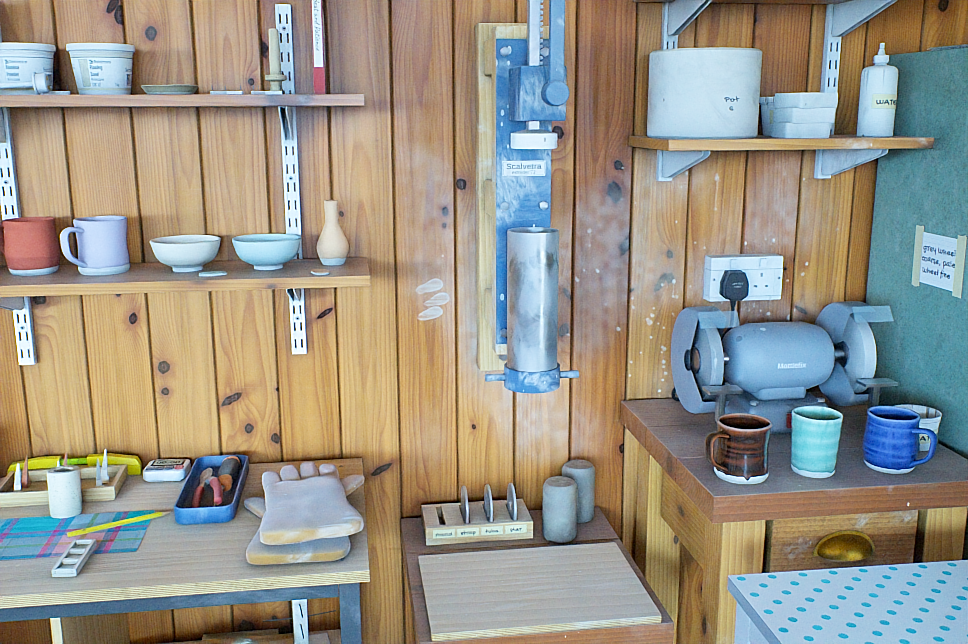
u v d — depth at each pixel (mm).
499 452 1879
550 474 1905
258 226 1718
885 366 1837
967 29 1829
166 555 1424
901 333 1780
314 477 1602
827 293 1906
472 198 1762
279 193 1710
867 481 1462
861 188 1868
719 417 1487
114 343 1726
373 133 1711
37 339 1705
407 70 1696
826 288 1904
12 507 1599
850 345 1703
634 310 1855
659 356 1884
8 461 1745
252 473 1745
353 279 1542
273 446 1811
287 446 1814
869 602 1189
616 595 1538
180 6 1619
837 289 1908
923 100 1688
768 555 1489
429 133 1726
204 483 1649
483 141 1697
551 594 1542
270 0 1638
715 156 1812
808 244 1878
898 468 1484
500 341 1578
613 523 1949
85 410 1745
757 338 1656
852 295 1915
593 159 1779
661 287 1853
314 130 1695
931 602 1188
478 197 1726
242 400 1783
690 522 1665
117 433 1763
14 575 1365
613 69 1748
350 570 1376
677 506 1729
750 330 1672
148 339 1734
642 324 1864
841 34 1764
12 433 1735
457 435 1863
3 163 1618
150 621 1851
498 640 1441
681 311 1714
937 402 1678
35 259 1548
